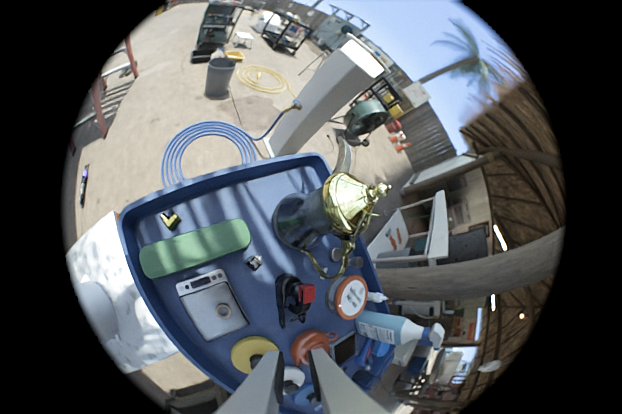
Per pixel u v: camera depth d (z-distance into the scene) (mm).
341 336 332
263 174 340
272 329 245
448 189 3353
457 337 2214
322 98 731
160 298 136
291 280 273
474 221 2912
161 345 107
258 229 301
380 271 732
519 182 1105
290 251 330
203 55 966
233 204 282
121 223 98
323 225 219
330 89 669
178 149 771
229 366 155
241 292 241
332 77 621
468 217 2710
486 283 241
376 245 1432
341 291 317
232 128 1090
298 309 227
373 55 427
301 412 145
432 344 185
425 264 2461
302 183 404
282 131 1088
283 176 374
